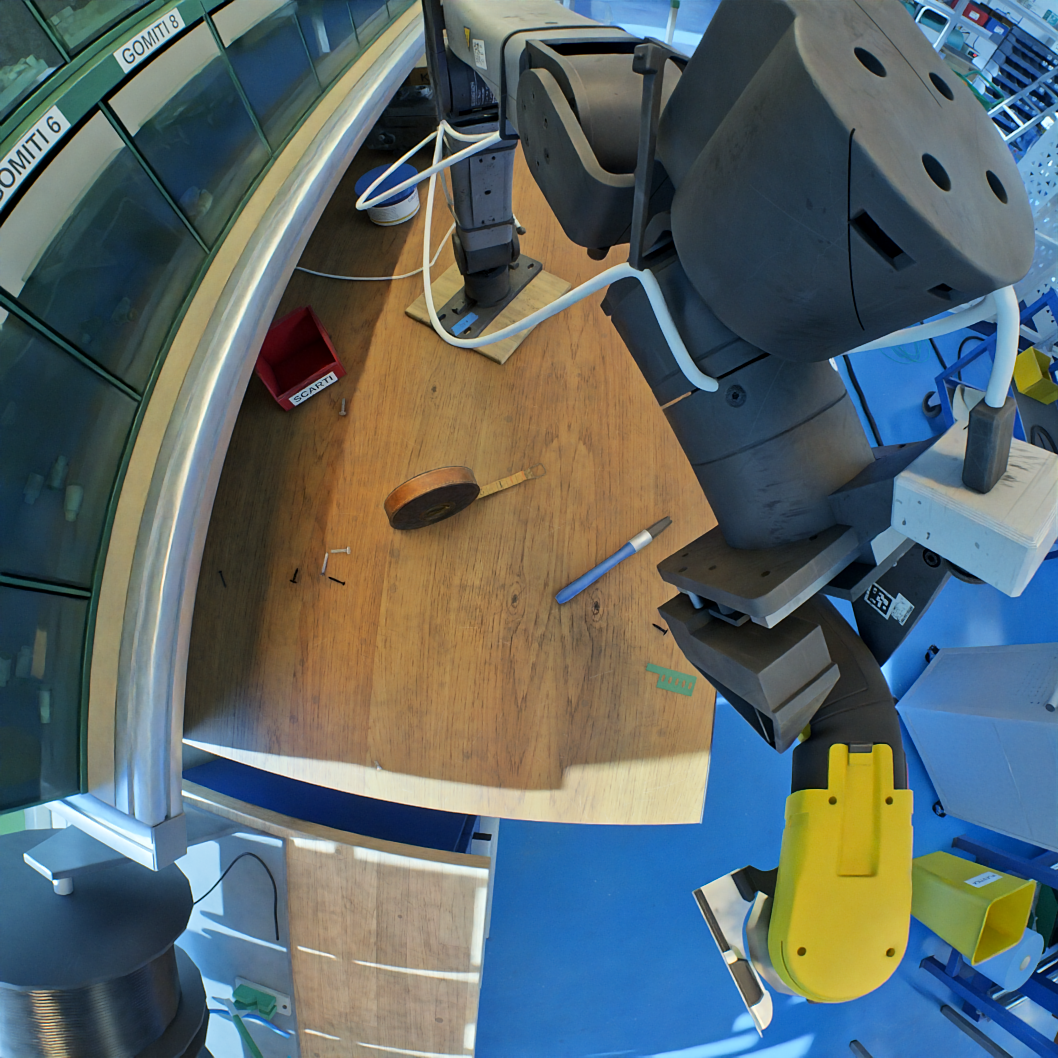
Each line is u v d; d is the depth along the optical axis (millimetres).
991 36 1653
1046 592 1400
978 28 1894
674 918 1167
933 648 1324
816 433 112
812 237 56
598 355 611
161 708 245
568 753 494
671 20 895
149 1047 179
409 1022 394
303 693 507
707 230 77
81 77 120
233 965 393
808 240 57
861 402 1598
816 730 166
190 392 287
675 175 88
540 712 505
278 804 579
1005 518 58
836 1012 996
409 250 664
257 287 312
